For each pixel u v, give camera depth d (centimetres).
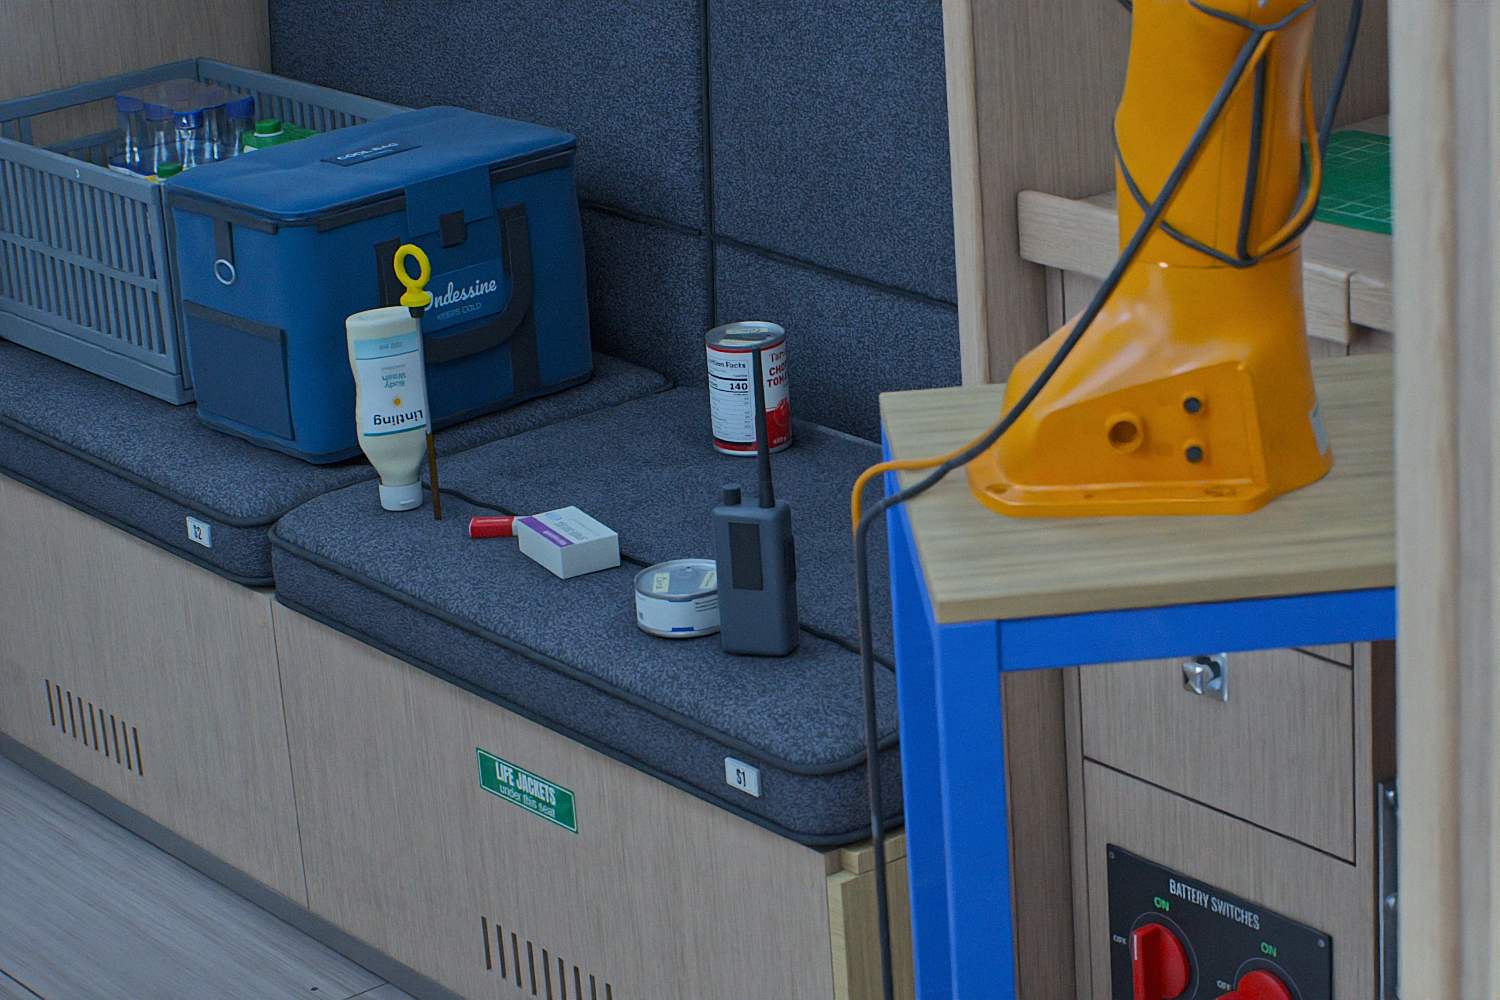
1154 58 216.4
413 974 354.6
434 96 412.1
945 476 232.0
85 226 386.6
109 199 380.7
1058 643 214.4
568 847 326.8
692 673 308.3
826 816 295.9
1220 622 214.9
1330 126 227.6
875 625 314.1
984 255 287.7
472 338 368.0
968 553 219.2
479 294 368.4
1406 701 154.2
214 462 364.7
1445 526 150.0
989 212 287.0
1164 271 222.8
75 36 423.4
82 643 392.2
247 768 370.3
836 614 316.9
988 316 289.5
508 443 365.5
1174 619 214.6
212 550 360.9
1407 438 150.0
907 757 253.7
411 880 350.5
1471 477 148.7
